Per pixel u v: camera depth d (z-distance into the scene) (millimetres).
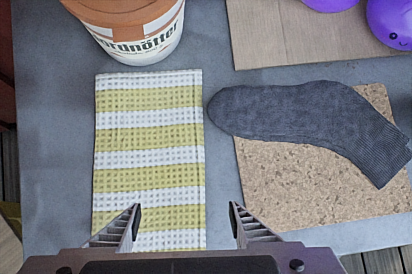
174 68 468
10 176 1291
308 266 160
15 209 666
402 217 437
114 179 434
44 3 482
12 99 1041
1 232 596
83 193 435
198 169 435
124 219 239
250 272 128
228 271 129
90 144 447
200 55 472
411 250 1269
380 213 433
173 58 471
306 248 173
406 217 437
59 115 453
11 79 972
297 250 171
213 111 438
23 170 439
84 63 467
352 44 475
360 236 432
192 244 418
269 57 469
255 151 444
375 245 430
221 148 449
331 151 446
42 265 160
